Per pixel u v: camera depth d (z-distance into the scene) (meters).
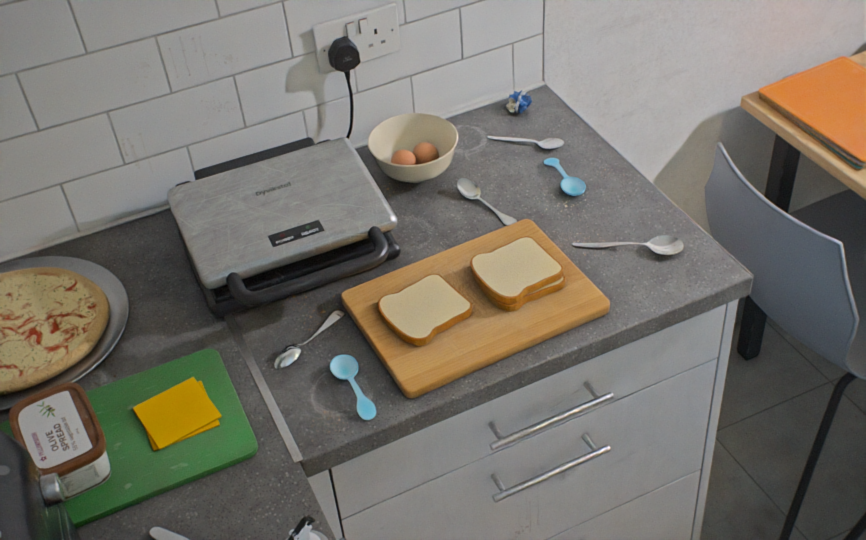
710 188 2.111
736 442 2.500
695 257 1.631
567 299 1.558
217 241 1.578
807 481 2.182
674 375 1.707
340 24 1.738
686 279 1.597
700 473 1.936
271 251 1.560
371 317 1.558
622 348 1.597
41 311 1.619
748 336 2.623
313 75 1.784
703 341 1.679
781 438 2.501
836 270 1.826
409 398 1.464
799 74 2.232
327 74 1.795
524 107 1.928
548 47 1.977
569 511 1.813
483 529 1.730
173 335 1.585
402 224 1.735
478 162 1.842
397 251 1.645
